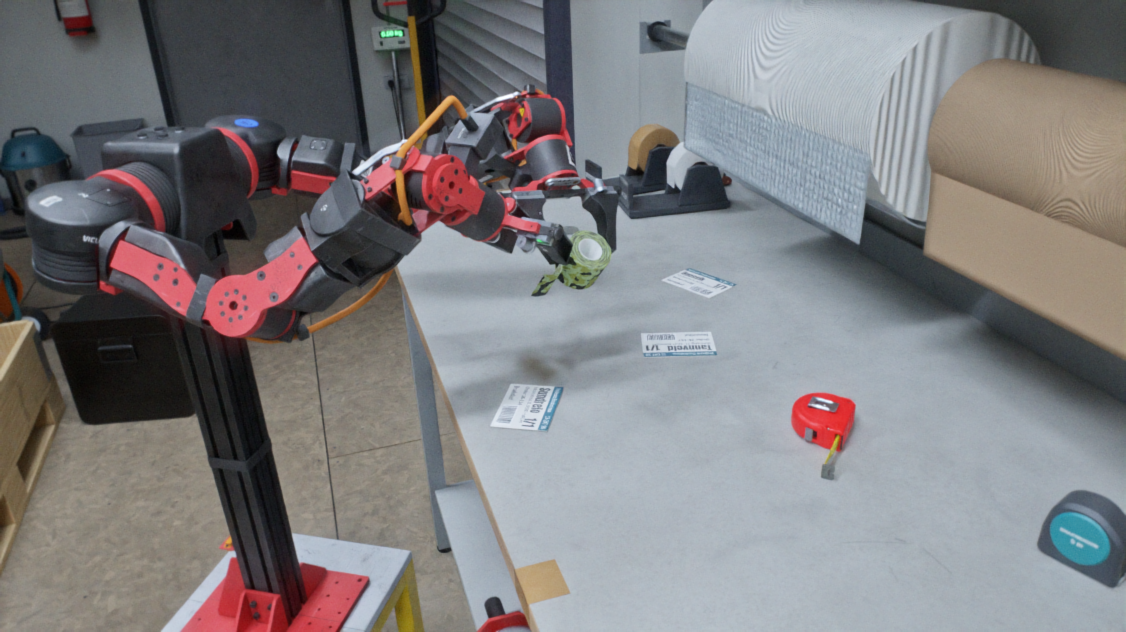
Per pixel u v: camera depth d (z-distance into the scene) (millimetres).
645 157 1778
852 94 986
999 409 1003
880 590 751
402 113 5243
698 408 1033
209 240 1042
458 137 847
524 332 1234
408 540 2177
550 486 906
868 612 728
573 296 1339
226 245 4191
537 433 998
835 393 1051
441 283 1406
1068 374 1068
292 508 2311
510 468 938
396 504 2311
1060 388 1039
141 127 4816
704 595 755
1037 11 1022
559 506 875
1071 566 759
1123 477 877
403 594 1454
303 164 1121
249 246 4165
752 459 935
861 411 1012
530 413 1033
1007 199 853
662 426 1001
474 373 1131
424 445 1982
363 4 5057
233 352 1106
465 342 1213
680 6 2030
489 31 3717
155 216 915
